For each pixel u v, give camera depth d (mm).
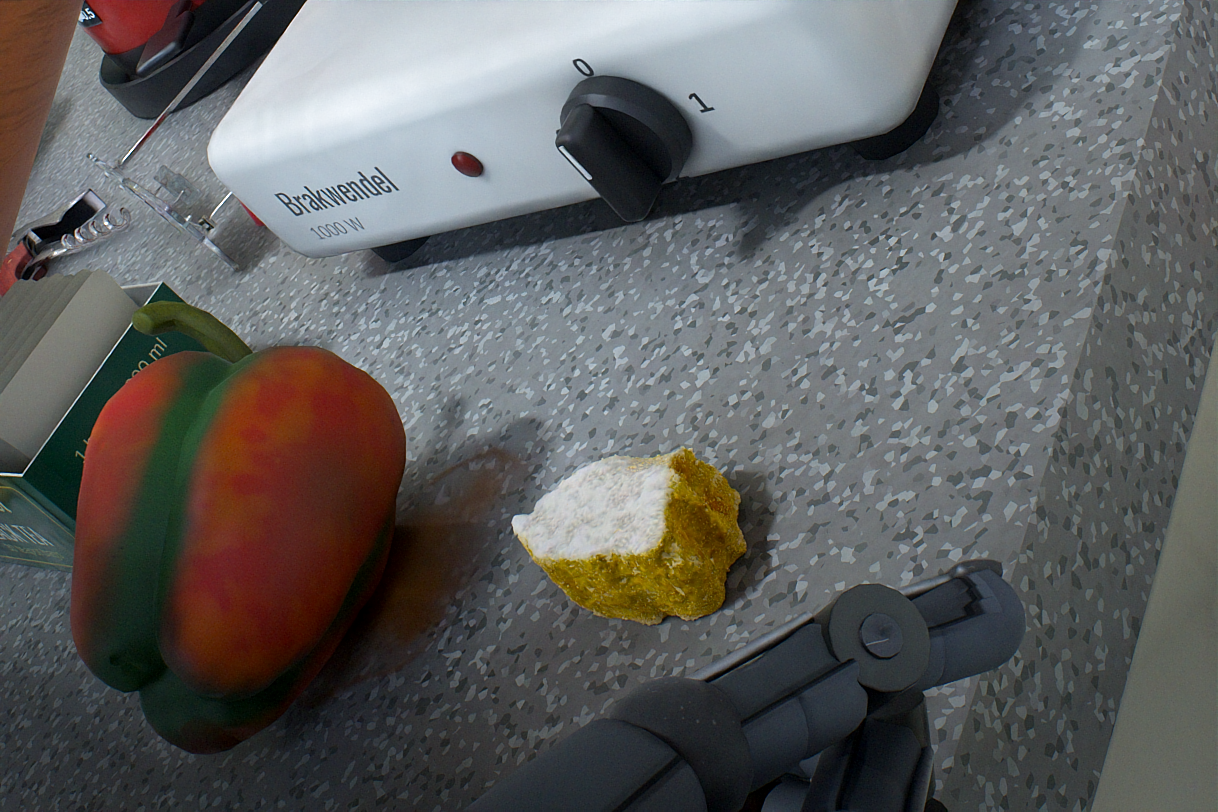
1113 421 343
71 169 882
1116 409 345
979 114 420
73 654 514
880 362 378
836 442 368
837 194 434
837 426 372
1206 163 390
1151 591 340
